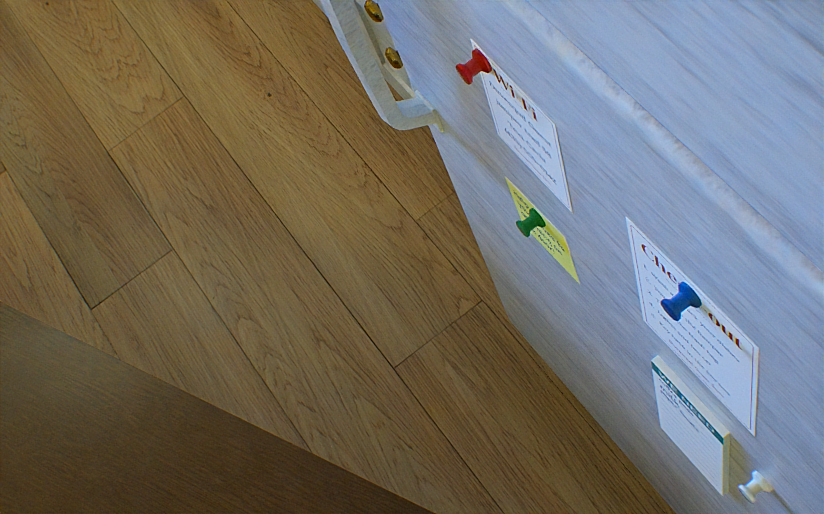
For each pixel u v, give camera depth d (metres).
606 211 0.822
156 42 2.243
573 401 1.703
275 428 1.803
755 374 0.762
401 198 1.939
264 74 2.138
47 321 2.006
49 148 2.188
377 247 1.908
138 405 1.372
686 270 0.746
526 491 1.659
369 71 1.028
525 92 0.802
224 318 1.918
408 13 0.955
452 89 0.998
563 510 1.633
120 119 2.176
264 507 1.273
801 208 0.526
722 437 0.934
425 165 1.957
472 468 1.694
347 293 1.882
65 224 2.094
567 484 1.649
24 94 2.269
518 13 0.707
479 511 1.663
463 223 1.887
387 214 1.932
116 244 2.045
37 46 2.320
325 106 2.068
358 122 2.034
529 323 1.520
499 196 1.130
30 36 2.338
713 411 0.938
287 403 1.818
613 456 1.650
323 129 2.046
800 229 0.543
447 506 1.678
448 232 1.886
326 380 1.819
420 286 1.854
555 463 1.667
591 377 1.367
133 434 1.356
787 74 0.454
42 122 2.223
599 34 0.604
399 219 1.922
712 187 0.618
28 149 2.200
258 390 1.841
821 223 0.518
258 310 1.909
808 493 0.847
